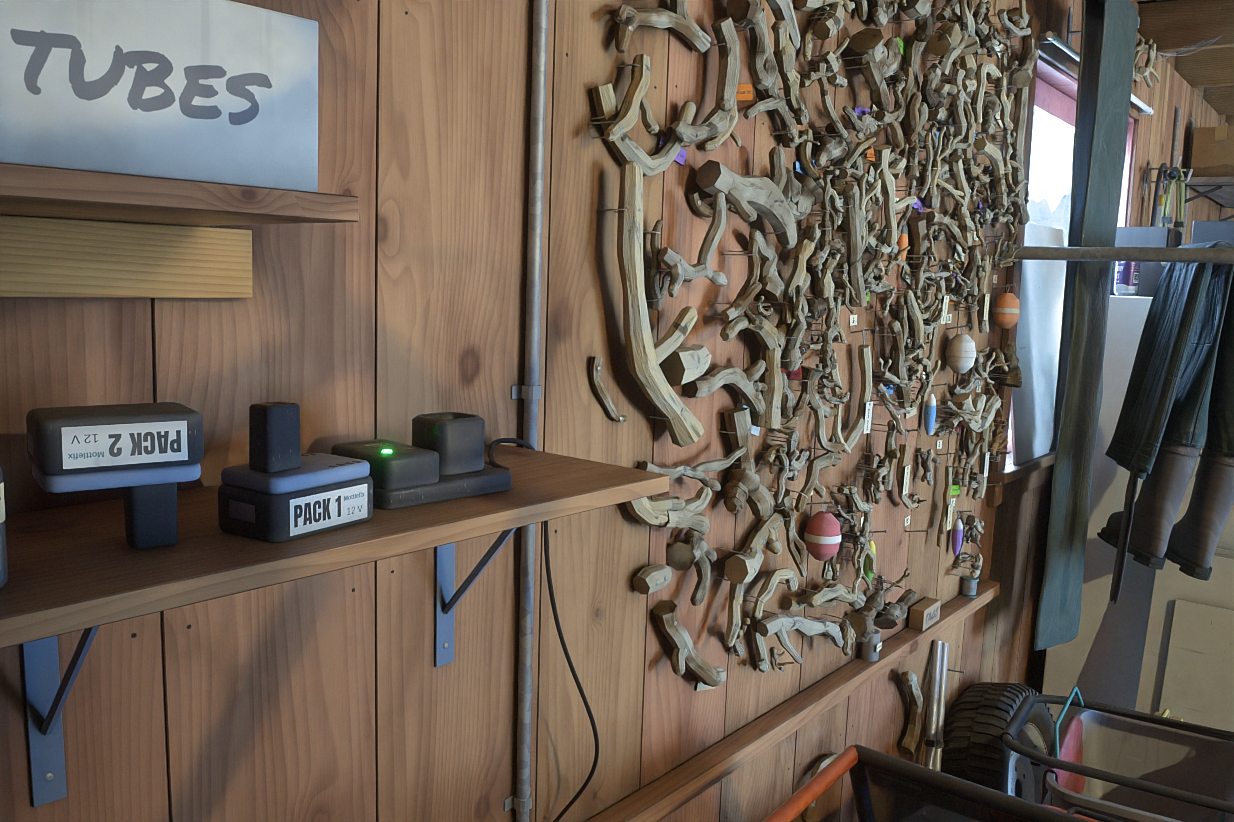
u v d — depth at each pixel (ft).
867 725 7.309
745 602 5.721
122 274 2.731
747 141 5.214
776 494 5.646
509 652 4.220
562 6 4.045
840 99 5.951
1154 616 9.256
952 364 7.563
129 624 2.920
